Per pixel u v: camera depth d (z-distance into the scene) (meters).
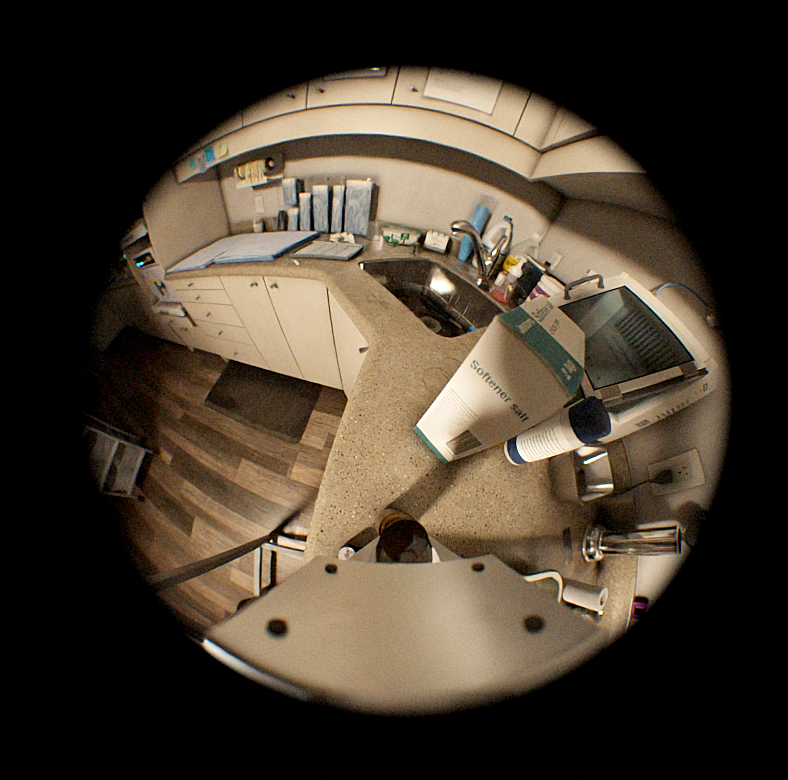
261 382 1.124
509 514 0.215
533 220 0.546
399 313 0.398
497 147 0.219
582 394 0.195
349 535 0.170
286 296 0.564
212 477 0.714
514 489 0.238
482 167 0.404
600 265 0.314
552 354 0.084
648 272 0.160
